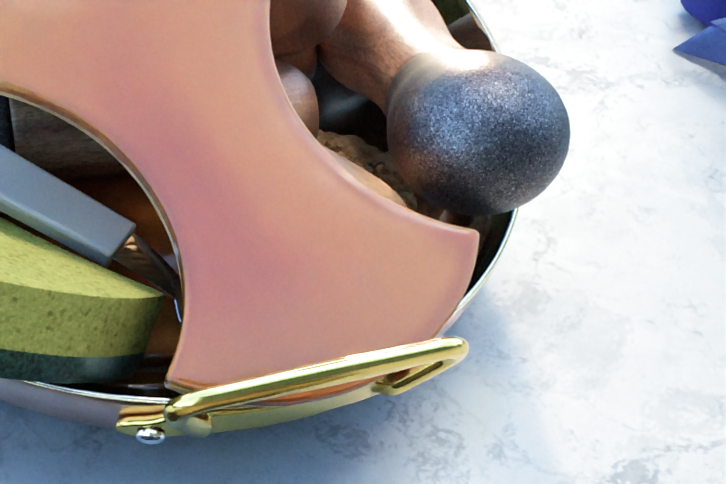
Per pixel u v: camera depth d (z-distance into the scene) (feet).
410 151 1.661
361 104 2.044
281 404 1.535
